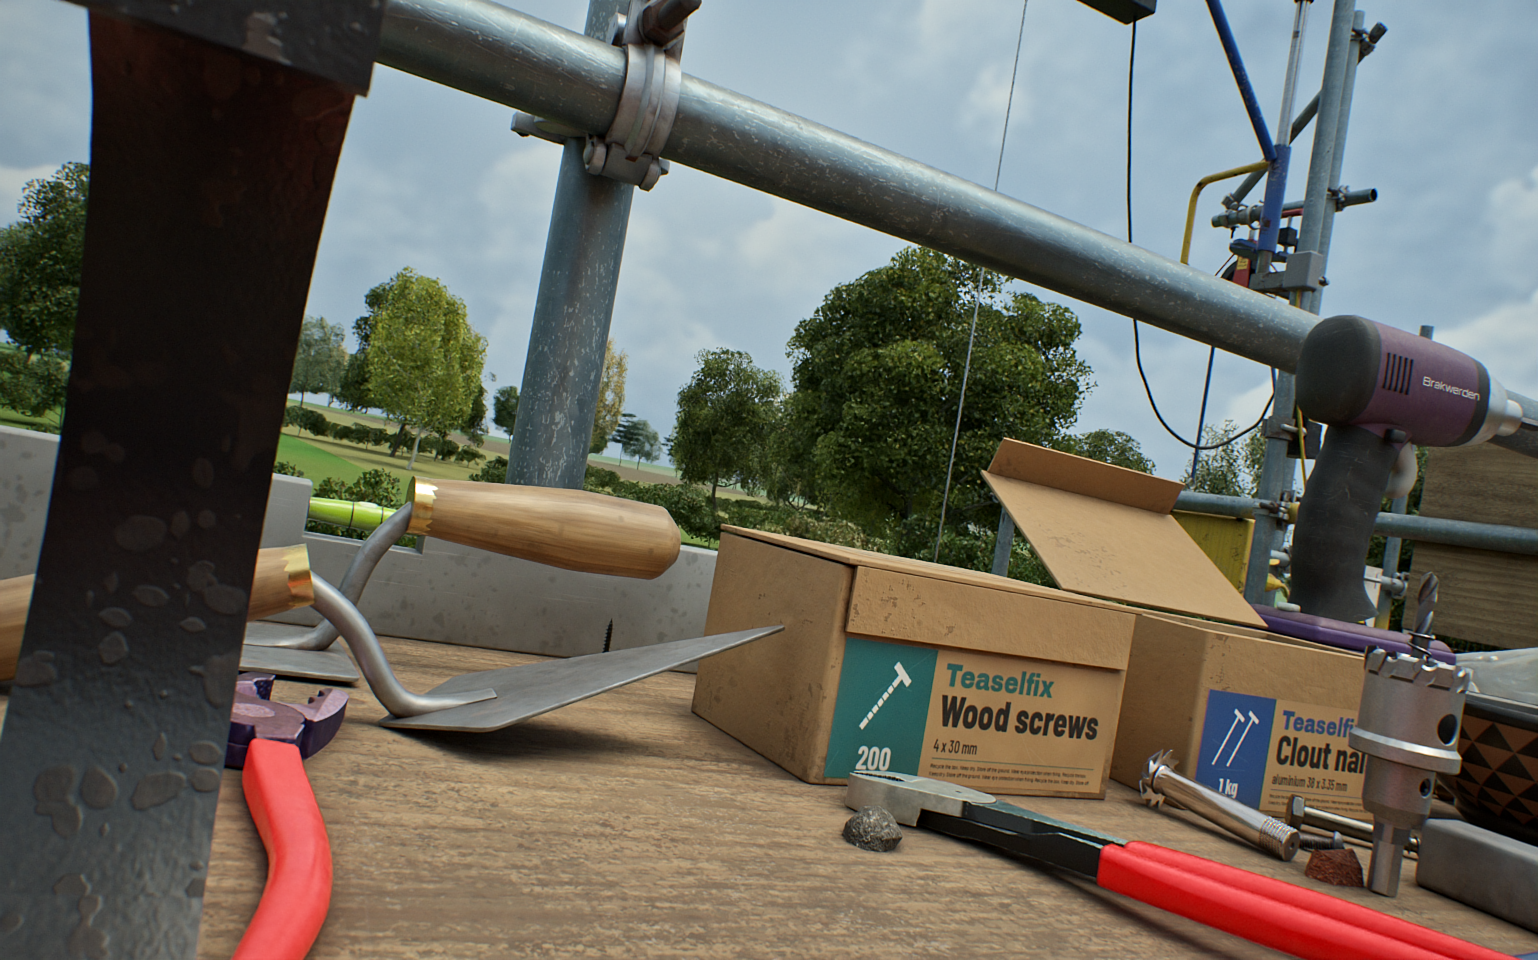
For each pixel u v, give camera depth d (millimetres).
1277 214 2788
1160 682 498
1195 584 637
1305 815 480
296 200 147
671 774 370
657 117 634
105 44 124
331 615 345
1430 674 386
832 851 321
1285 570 4051
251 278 154
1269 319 866
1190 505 2946
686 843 302
